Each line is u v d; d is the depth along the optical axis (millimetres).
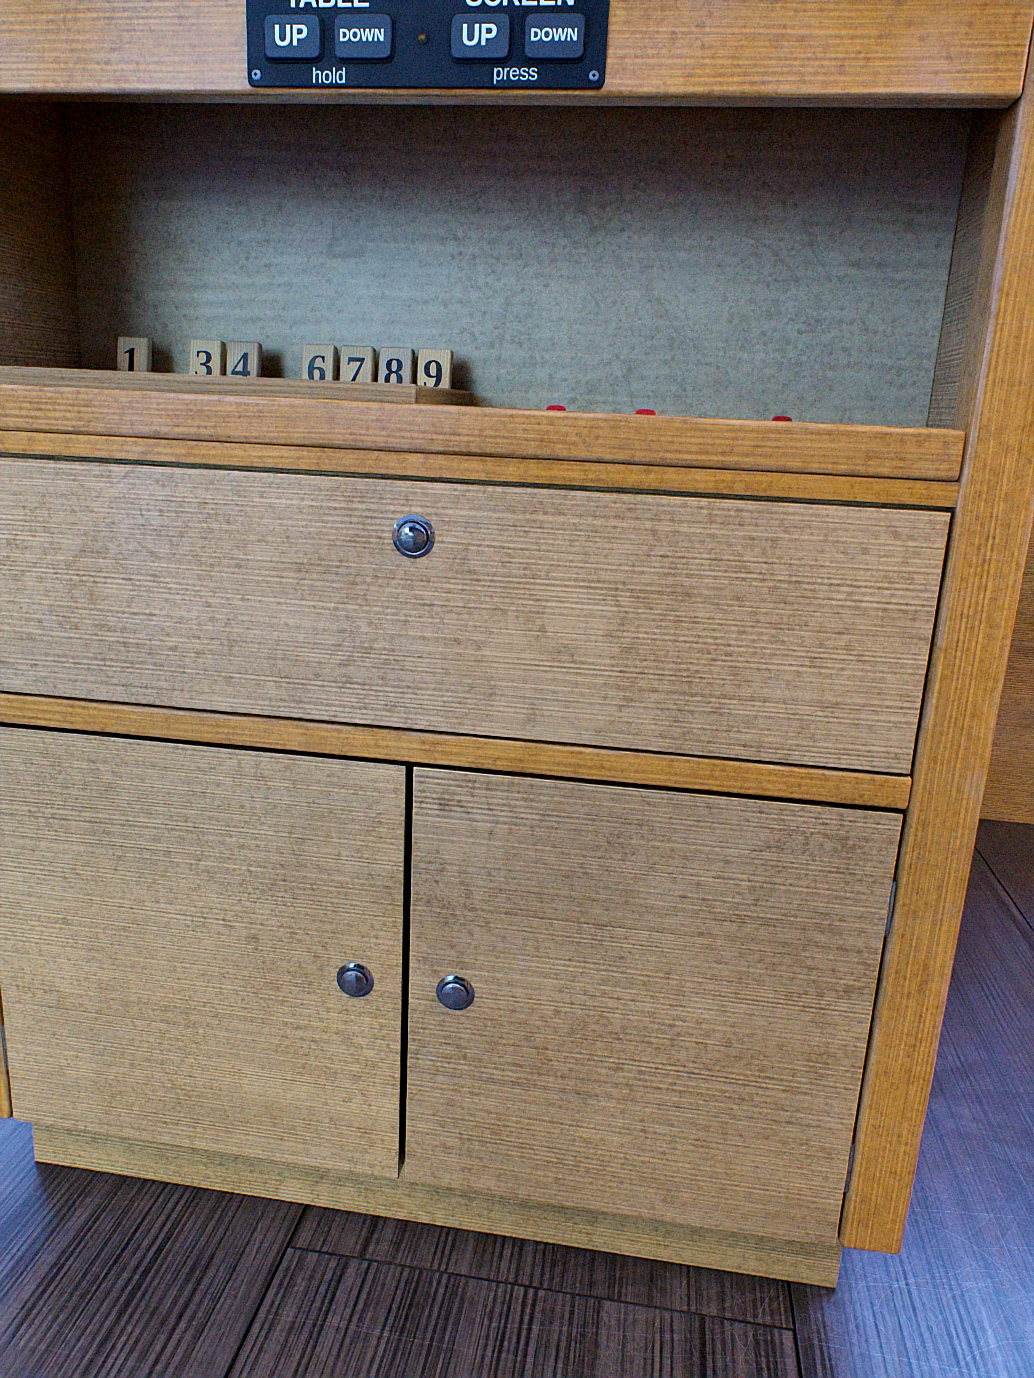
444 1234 834
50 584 697
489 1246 824
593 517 629
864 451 598
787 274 776
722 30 552
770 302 783
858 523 607
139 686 707
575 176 781
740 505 614
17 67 613
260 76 590
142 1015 778
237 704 699
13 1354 713
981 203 691
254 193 820
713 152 763
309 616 675
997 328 569
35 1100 815
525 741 677
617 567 635
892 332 775
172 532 674
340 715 689
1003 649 613
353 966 736
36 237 804
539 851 693
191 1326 741
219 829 726
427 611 661
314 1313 756
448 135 787
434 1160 771
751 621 631
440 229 806
